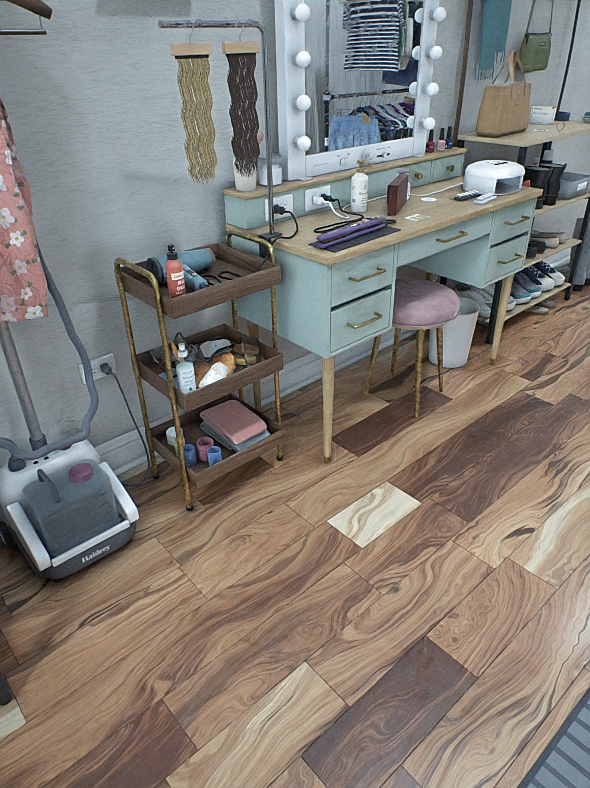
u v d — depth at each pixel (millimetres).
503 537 1692
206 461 1838
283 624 1454
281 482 1920
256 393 2188
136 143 1599
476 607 1487
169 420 1954
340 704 1277
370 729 1230
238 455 1798
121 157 1587
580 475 1923
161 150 1655
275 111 1860
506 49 2527
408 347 2737
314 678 1330
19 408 1670
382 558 1632
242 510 1809
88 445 1703
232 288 1526
